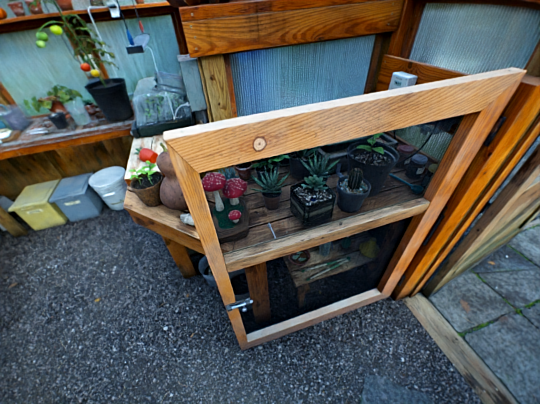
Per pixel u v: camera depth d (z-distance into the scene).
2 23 1.394
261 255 0.761
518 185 0.841
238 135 0.480
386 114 0.557
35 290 1.614
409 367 1.156
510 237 1.546
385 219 0.850
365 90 1.265
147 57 1.911
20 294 1.603
